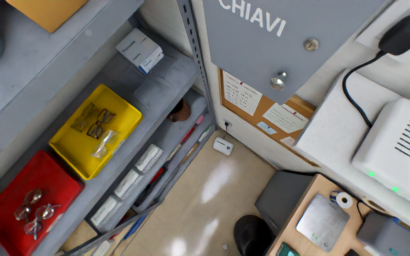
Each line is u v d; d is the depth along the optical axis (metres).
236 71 0.435
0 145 0.268
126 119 0.656
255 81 0.416
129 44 0.670
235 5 0.263
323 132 0.288
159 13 0.597
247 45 0.324
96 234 0.946
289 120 0.626
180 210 1.774
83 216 0.615
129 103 0.675
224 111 1.168
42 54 0.261
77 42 0.271
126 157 0.624
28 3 0.229
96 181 0.612
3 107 0.245
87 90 0.708
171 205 1.794
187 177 1.848
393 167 0.233
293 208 0.969
